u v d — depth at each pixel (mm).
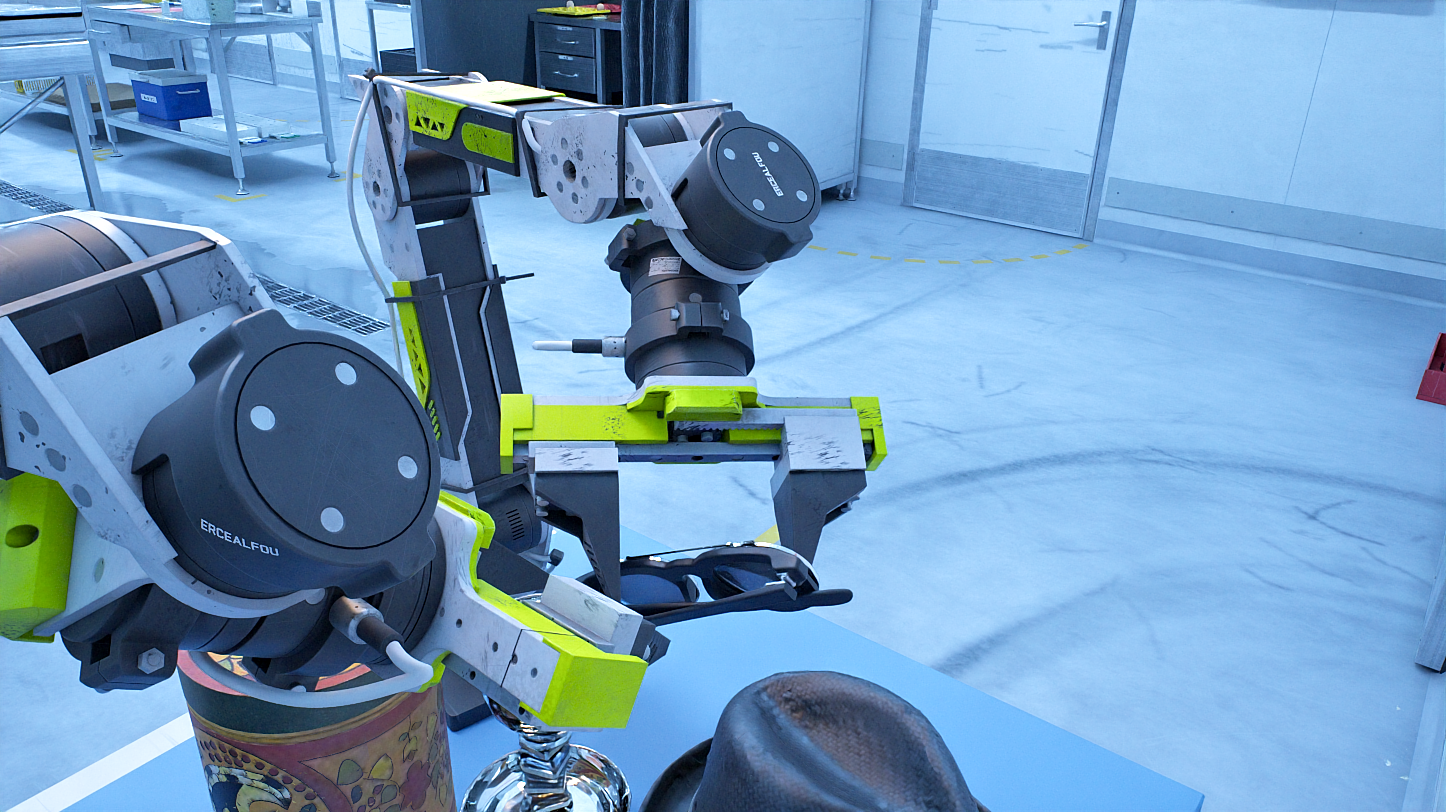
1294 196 4654
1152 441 3241
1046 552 2656
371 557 250
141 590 271
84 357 281
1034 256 5002
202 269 294
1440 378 3519
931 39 5418
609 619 338
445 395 747
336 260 4693
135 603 271
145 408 261
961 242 5191
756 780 602
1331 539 2745
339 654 318
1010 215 5471
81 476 241
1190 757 2013
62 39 3775
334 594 312
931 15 5374
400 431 272
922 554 2634
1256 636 2361
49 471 245
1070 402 3490
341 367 265
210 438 232
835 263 4828
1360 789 1948
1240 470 3081
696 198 481
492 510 785
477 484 775
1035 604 2452
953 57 5378
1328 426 3368
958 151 5530
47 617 280
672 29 4503
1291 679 2229
